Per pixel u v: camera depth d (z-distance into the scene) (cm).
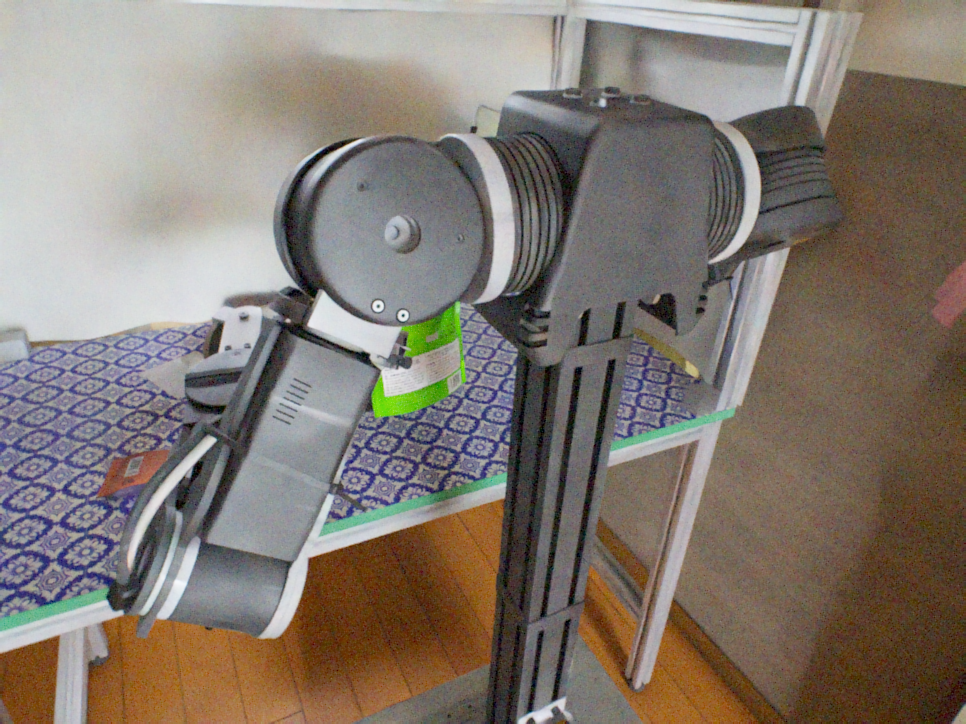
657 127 38.0
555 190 38.6
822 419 110.5
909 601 103.3
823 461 112.0
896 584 104.7
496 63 124.9
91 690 136.4
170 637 147.5
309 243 33.1
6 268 105.9
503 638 67.1
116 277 112.6
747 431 125.5
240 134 111.1
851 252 100.4
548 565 59.3
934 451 95.3
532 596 59.0
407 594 160.4
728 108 99.9
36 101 96.3
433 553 172.0
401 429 96.1
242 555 37.5
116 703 134.3
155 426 93.9
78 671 116.3
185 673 140.4
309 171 37.0
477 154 37.2
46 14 92.3
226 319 53.2
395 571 166.3
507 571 64.3
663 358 118.2
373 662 144.5
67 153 100.6
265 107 109.9
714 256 48.2
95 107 100.2
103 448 89.3
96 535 76.1
